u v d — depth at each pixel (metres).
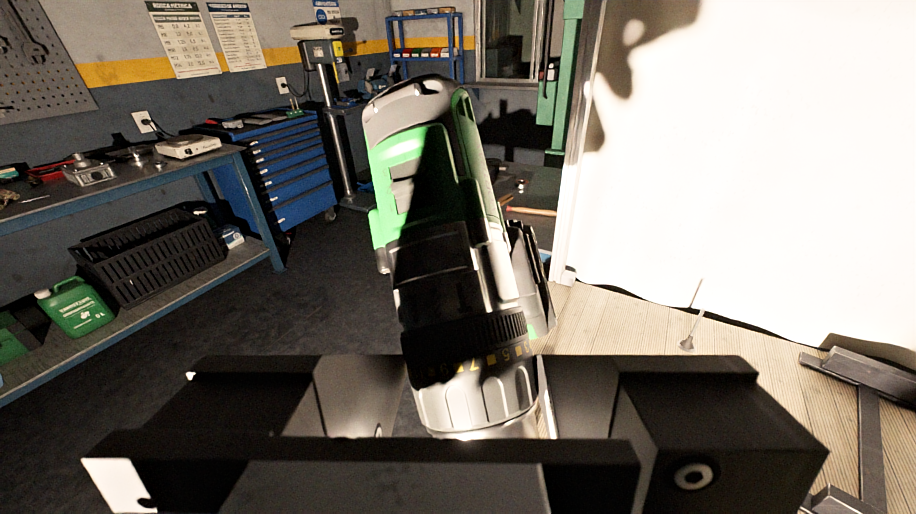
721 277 0.730
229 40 2.483
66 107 1.883
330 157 3.502
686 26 0.565
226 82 2.535
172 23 2.190
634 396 0.061
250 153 2.316
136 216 2.269
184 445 0.050
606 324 0.757
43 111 1.817
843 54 0.497
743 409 0.058
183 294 2.010
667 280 0.769
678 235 0.714
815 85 0.524
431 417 0.135
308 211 2.831
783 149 0.579
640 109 0.646
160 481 0.050
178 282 2.093
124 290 1.875
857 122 0.524
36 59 1.739
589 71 0.620
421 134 0.142
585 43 0.603
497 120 3.734
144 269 1.928
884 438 0.534
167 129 2.300
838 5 0.474
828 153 0.556
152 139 2.245
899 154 0.513
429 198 0.140
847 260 0.596
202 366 0.069
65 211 1.510
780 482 0.053
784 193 0.609
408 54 3.617
